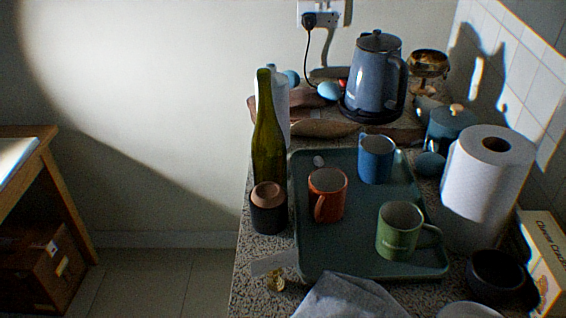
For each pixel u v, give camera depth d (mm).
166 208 1854
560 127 758
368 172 947
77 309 1773
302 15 1263
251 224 899
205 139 1600
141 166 1702
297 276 790
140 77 1441
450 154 870
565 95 743
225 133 1578
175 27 1322
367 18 1278
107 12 1300
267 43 1343
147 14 1299
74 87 1477
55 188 1622
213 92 1467
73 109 1537
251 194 850
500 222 755
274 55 1368
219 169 1694
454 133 946
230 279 1859
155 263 1945
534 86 840
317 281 745
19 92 1500
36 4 1293
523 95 881
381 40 1101
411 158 1052
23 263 1567
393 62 1062
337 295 722
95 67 1424
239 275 797
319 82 1385
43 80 1464
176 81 1445
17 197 1392
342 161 1042
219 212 1856
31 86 1482
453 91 1276
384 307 693
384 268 786
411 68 1234
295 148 1105
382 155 907
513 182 688
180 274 1892
